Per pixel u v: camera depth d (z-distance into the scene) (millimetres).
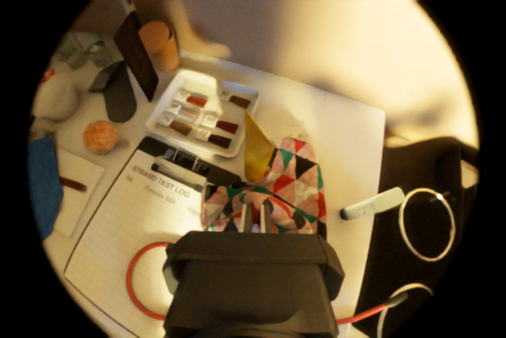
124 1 370
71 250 312
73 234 323
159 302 286
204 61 496
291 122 427
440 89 337
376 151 403
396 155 567
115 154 389
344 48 358
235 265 112
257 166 258
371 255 618
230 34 424
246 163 279
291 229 298
